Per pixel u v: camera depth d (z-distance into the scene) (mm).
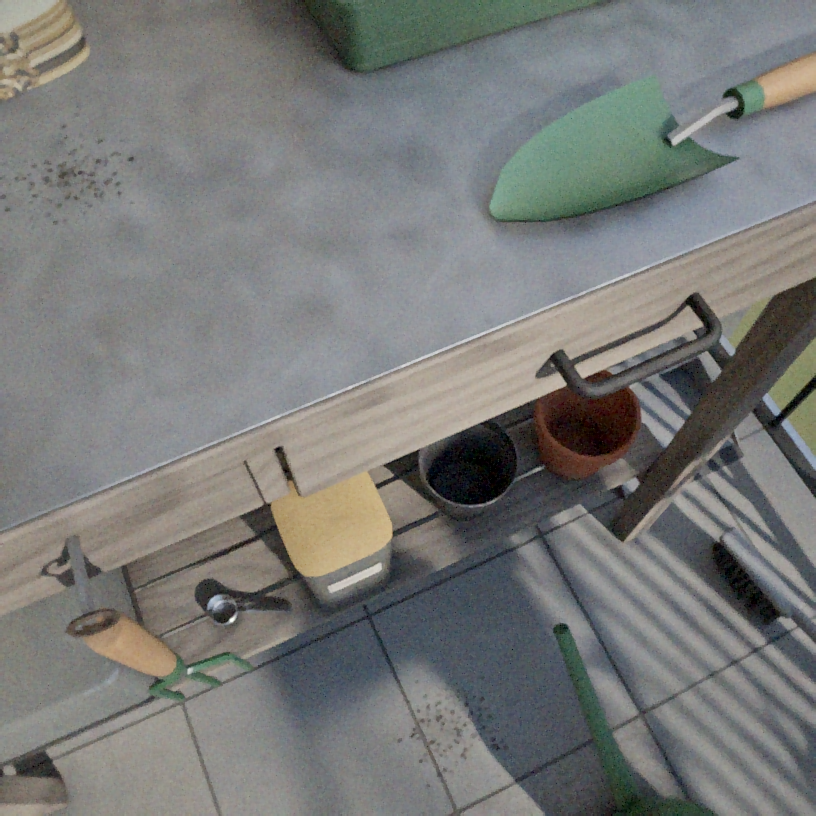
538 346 440
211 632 929
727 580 1178
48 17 433
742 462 1270
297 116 449
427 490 914
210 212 415
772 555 1196
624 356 514
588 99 455
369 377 367
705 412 839
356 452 452
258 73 467
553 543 1208
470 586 1177
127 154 436
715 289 486
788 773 1048
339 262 399
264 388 365
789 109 452
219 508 453
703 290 479
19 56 440
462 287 391
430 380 387
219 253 402
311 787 1047
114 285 393
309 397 363
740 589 1171
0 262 401
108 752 1067
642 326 484
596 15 493
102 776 1052
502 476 970
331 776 1054
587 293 392
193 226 411
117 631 389
